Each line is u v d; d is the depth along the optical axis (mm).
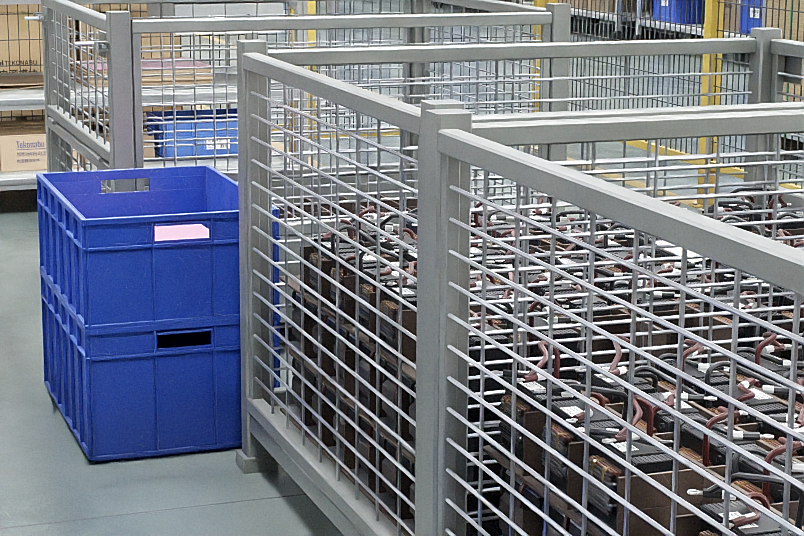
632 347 1842
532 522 2305
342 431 3158
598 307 2567
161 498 3361
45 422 3829
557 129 2387
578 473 2158
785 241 3088
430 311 2378
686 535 1908
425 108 2430
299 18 4230
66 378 3801
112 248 3472
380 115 2611
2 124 6512
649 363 2528
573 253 2534
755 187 3648
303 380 3128
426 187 2361
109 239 3474
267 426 3347
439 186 2324
